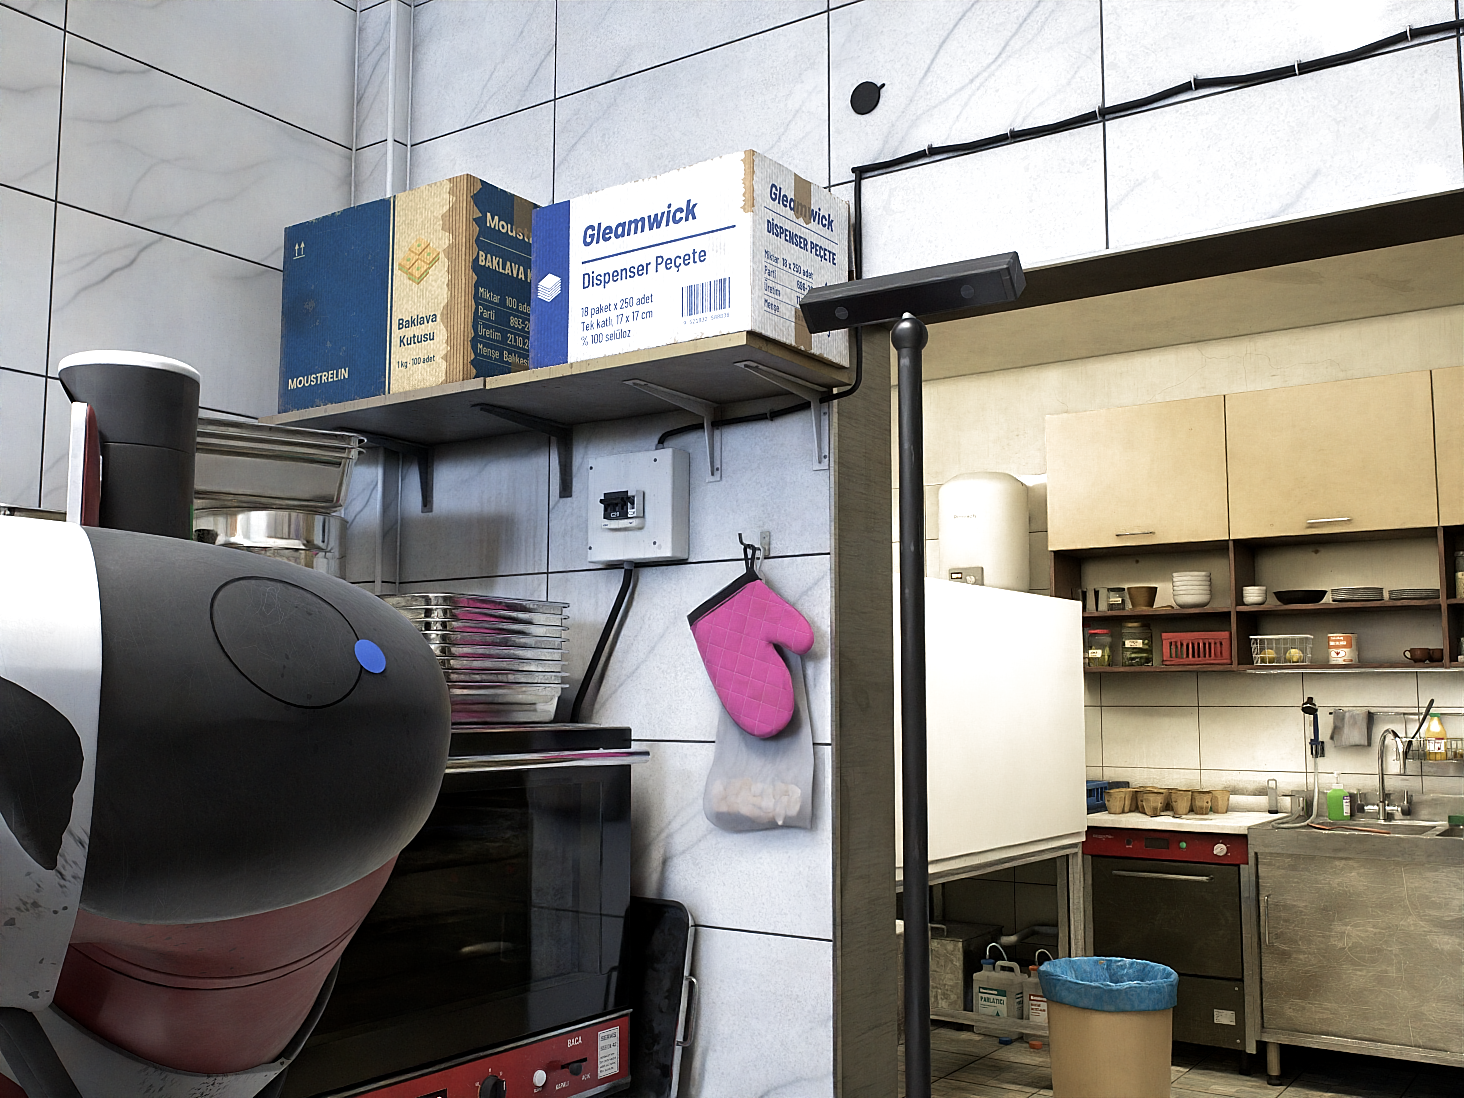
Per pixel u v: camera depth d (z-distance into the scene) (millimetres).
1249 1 1883
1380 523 4903
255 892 260
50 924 231
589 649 2448
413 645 299
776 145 2311
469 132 2737
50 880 228
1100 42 2002
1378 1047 4438
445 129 2777
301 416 2469
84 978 291
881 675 2290
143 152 2456
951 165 2121
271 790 256
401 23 2837
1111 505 5463
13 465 2231
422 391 2296
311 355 2479
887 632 2316
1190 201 1906
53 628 234
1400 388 4903
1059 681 4467
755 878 2212
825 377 2133
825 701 2167
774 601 2170
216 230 2571
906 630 993
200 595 262
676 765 2319
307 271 2505
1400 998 4441
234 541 2153
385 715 281
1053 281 2104
